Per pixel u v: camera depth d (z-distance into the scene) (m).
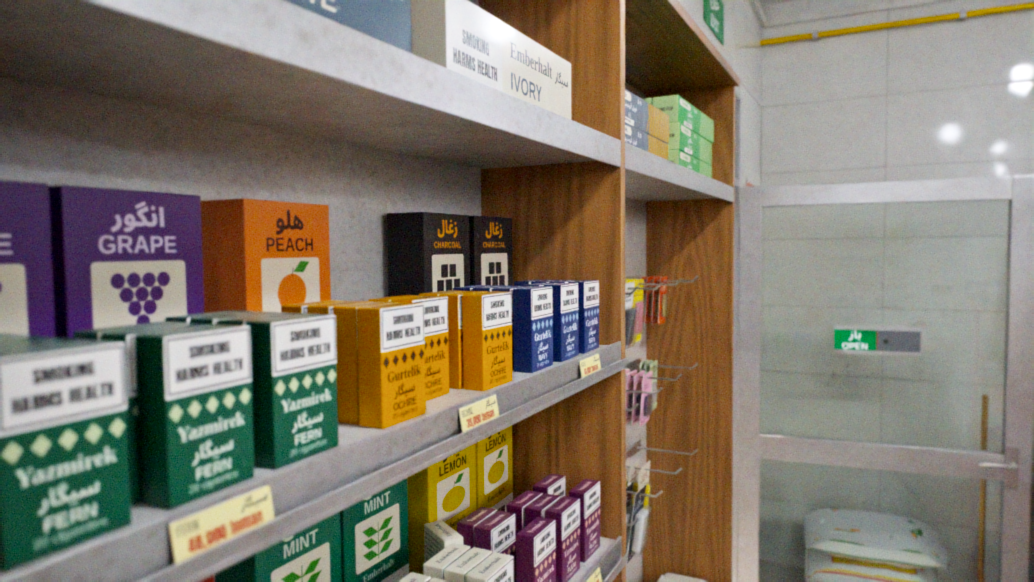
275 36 0.378
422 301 0.582
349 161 0.744
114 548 0.302
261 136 0.637
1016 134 3.057
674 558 1.738
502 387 0.618
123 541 0.305
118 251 0.457
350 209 0.747
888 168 3.288
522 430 0.985
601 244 0.917
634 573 1.724
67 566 0.284
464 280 0.847
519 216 0.969
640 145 1.081
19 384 0.285
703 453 1.691
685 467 1.713
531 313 0.713
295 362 0.421
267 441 0.410
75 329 0.433
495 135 0.700
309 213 0.613
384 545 0.715
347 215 0.743
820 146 3.416
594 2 0.903
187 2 0.330
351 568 0.672
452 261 0.822
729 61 2.748
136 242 0.468
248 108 0.555
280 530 0.376
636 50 1.318
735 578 3.073
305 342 0.428
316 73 0.409
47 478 0.295
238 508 0.358
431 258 0.782
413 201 0.849
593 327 0.873
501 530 0.767
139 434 0.353
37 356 0.291
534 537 0.729
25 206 0.404
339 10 0.469
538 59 0.749
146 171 0.537
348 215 0.744
